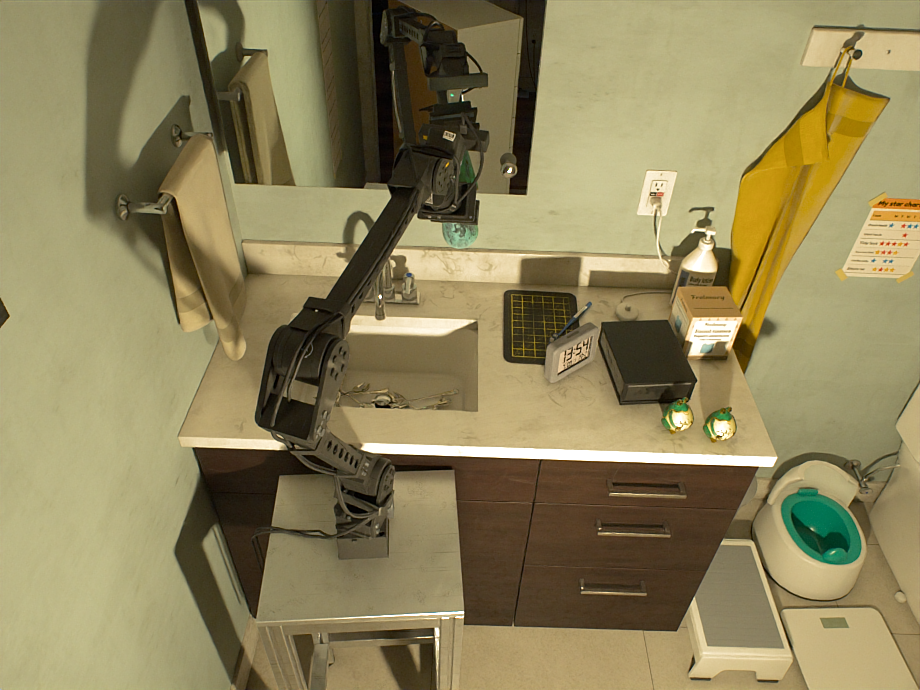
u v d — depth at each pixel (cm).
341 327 90.7
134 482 117.6
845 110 144.6
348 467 106.3
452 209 121.1
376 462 118.7
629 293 175.1
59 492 95.3
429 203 116.9
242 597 181.6
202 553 151.1
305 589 120.7
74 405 98.3
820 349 192.3
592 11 134.9
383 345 170.0
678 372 143.8
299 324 86.4
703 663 183.2
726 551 204.0
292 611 117.6
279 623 116.7
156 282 123.3
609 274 174.2
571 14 135.3
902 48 137.3
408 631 182.3
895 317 184.4
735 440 139.5
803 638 196.8
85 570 102.9
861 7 133.8
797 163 148.1
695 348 154.6
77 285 97.9
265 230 169.0
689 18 135.5
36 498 90.1
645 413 144.2
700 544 160.6
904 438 200.7
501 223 166.8
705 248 158.4
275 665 126.9
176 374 133.6
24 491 87.5
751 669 185.2
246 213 165.9
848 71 137.4
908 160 154.7
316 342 84.4
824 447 219.7
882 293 179.2
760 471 228.1
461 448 136.1
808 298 180.6
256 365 150.6
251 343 155.8
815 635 197.6
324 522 131.0
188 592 143.8
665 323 155.7
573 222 166.4
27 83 85.2
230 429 136.7
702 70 142.1
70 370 96.9
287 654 124.3
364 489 116.9
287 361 84.6
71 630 99.6
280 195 162.6
